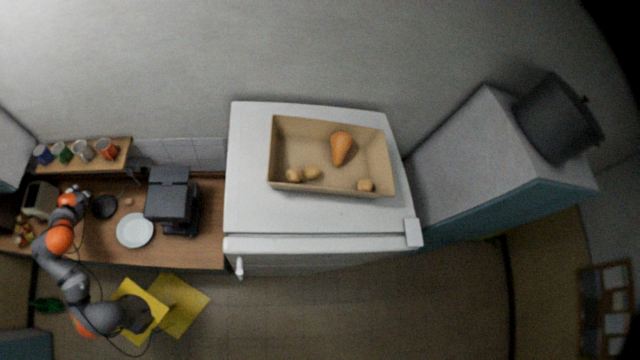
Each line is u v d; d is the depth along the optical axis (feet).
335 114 2.764
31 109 2.624
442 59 1.911
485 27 1.342
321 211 2.295
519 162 1.744
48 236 2.714
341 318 6.709
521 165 1.721
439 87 2.326
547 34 1.033
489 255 7.473
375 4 1.481
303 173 2.355
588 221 3.645
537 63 1.442
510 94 2.033
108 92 2.591
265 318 6.691
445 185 3.030
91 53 1.966
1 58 1.653
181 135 3.629
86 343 6.070
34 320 6.142
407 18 1.546
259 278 7.125
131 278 6.961
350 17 1.666
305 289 7.032
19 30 1.411
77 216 3.568
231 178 2.393
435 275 7.202
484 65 1.801
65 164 3.279
